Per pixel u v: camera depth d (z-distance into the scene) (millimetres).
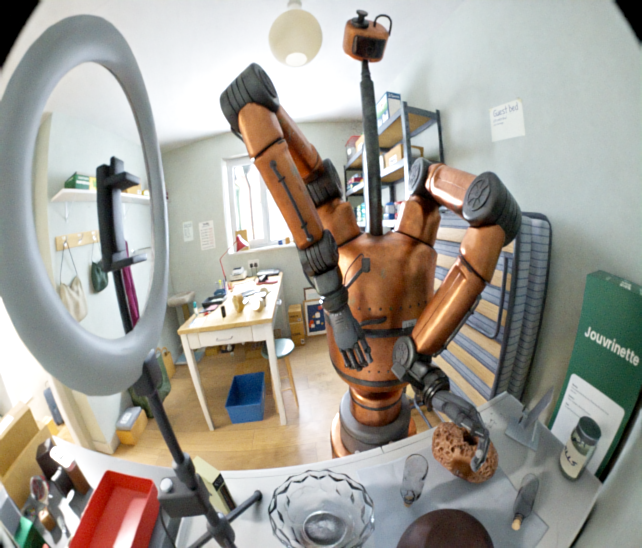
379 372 580
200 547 211
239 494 345
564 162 414
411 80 1269
